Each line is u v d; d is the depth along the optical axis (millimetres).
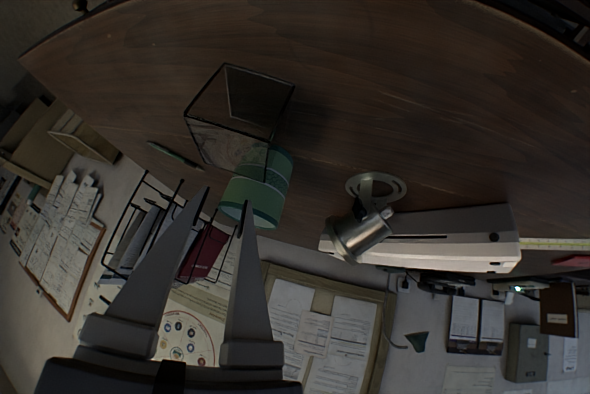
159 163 463
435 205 283
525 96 95
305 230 687
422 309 944
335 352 874
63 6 580
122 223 1252
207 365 872
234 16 116
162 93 212
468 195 230
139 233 496
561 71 67
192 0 106
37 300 978
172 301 1022
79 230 1216
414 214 310
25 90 1464
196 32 132
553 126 99
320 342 898
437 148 180
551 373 622
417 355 842
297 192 394
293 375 835
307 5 101
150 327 56
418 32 95
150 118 273
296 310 974
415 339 683
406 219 314
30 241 1182
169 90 205
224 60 155
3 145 1200
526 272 469
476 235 211
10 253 1155
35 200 1418
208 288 1053
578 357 604
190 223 100
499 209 207
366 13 96
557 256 293
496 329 813
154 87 204
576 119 83
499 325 819
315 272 1074
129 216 1274
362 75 139
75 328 916
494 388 683
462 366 778
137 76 190
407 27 95
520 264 415
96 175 1473
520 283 632
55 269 1082
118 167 1487
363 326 920
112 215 1285
